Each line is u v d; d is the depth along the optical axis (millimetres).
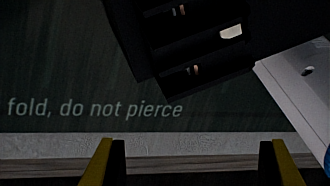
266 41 230
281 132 398
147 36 210
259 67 299
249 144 395
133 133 354
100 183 84
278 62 284
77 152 349
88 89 317
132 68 230
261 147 94
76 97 318
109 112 332
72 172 393
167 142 368
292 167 87
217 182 1690
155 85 331
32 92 306
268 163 89
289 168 87
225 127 371
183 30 208
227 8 212
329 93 253
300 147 415
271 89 290
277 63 284
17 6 273
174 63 218
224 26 207
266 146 94
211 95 350
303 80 267
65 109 320
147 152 368
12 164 372
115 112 333
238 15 207
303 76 268
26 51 290
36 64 296
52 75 304
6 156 333
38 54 293
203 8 210
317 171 1819
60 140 338
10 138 326
